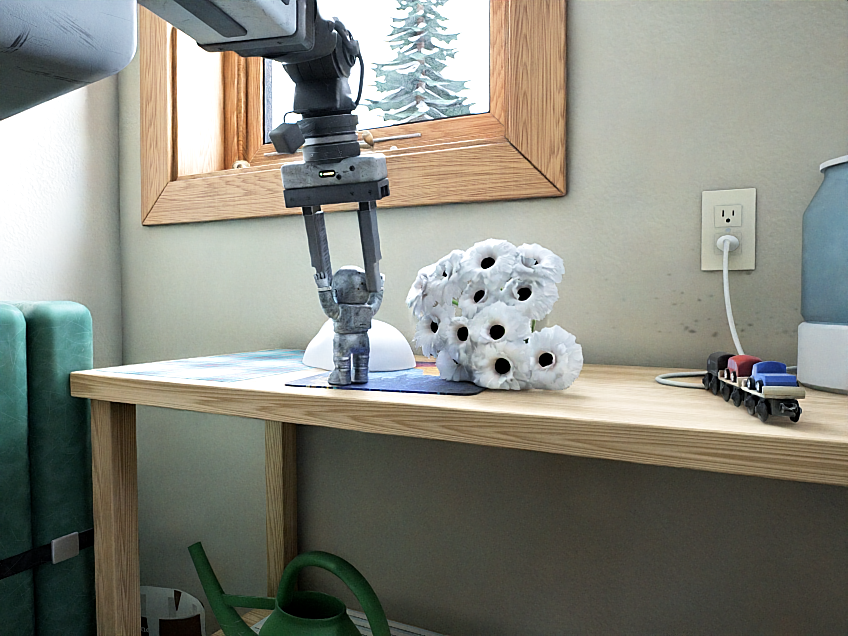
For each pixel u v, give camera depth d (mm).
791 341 882
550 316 1039
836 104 848
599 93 992
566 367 710
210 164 1500
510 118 1041
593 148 999
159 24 1409
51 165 1364
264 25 508
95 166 1456
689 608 954
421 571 1165
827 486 866
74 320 921
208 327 1391
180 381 808
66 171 1394
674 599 963
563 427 576
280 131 632
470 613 1122
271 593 1245
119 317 1518
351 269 748
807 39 860
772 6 878
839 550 862
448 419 629
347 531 1238
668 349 957
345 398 686
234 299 1354
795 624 889
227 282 1361
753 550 911
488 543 1102
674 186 946
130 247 1500
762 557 906
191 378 830
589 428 565
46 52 156
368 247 728
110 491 898
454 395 698
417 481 1163
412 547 1172
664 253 955
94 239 1457
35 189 1334
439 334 772
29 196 1323
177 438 1447
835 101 848
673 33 939
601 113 991
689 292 941
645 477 978
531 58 1021
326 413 697
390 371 889
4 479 835
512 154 1041
